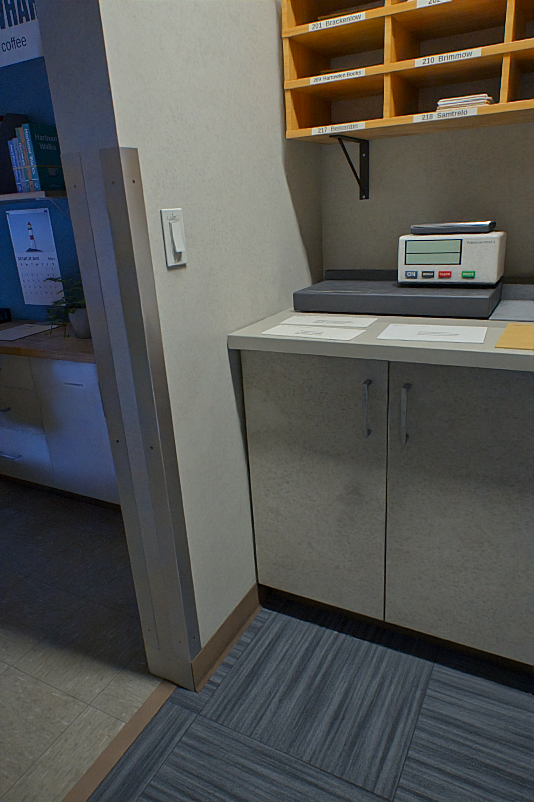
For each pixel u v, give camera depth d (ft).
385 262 5.867
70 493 8.089
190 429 4.270
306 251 5.784
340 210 5.909
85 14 3.099
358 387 4.319
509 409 3.831
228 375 4.678
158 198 3.645
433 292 4.737
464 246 4.677
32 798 3.974
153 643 4.807
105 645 5.341
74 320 7.098
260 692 4.720
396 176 5.531
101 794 3.972
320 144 5.778
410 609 4.790
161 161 3.630
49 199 7.732
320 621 5.474
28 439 7.699
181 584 4.392
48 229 7.993
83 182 3.494
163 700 4.686
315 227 5.918
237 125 4.375
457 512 4.275
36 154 6.831
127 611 5.777
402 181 5.520
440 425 4.106
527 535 4.071
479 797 3.797
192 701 4.675
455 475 4.181
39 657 5.245
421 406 4.127
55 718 4.597
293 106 4.857
